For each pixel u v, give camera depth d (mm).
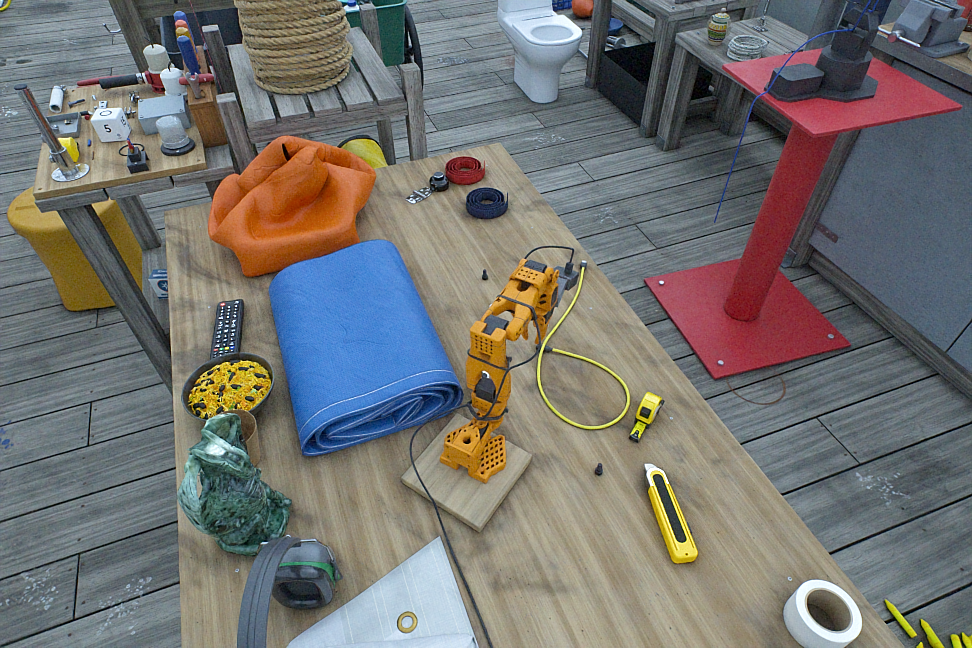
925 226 1994
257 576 697
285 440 1071
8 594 1683
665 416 1094
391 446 1059
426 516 969
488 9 4611
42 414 2095
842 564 1701
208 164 1545
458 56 4049
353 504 985
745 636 844
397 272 1233
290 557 814
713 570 905
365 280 1211
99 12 4621
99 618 1634
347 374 1058
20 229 2158
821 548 927
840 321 2336
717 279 2488
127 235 2366
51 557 1751
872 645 836
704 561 914
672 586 890
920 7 1748
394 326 1120
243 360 1140
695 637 843
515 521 961
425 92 3701
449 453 958
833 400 2082
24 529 1811
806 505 1822
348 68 1704
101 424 2060
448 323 1262
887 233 2123
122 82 1746
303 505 986
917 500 1831
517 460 1016
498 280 1351
